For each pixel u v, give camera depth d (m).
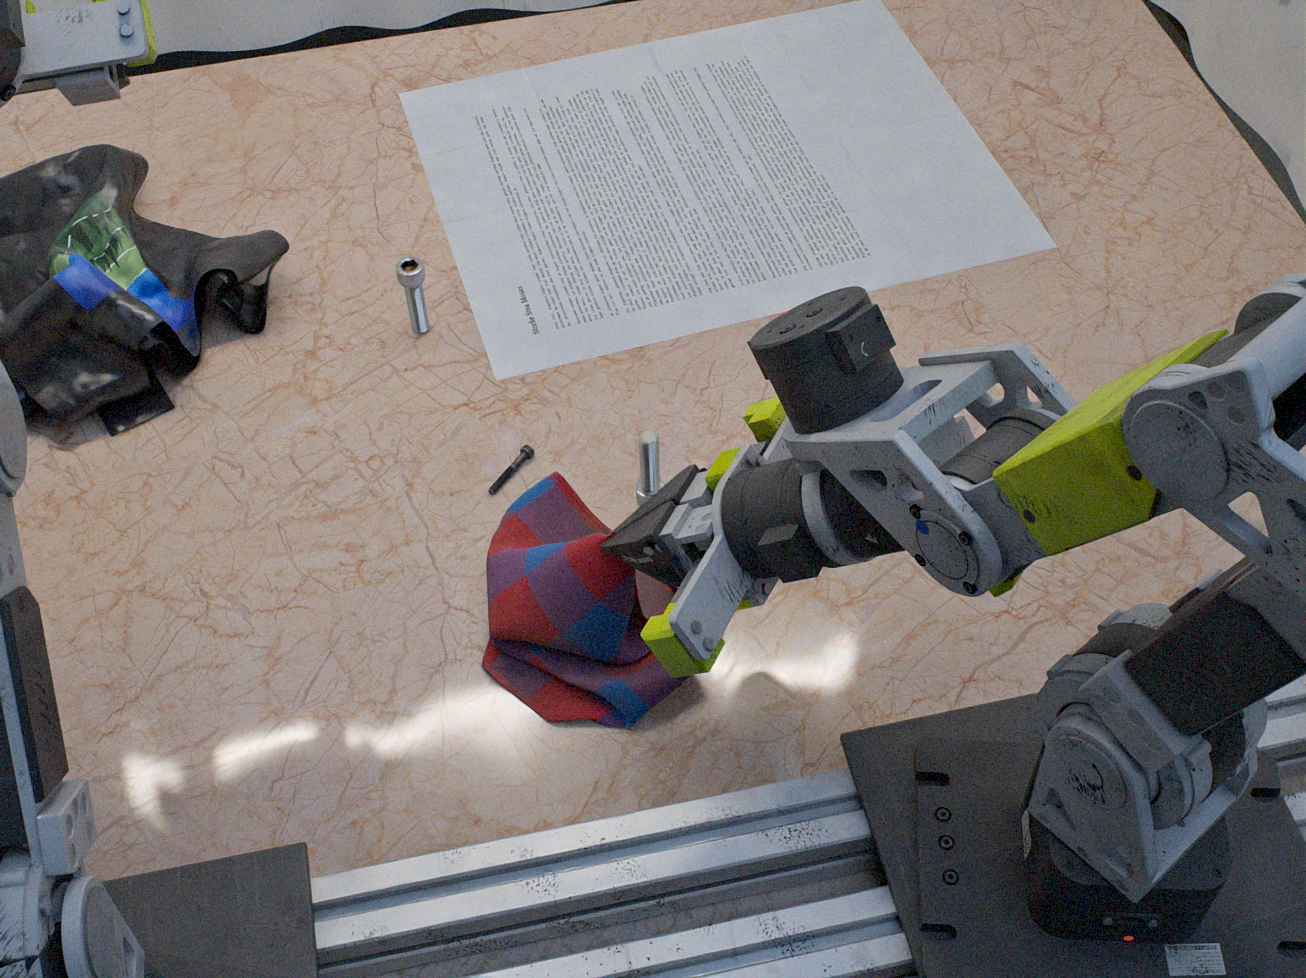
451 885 0.767
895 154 1.165
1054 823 0.684
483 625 0.905
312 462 0.986
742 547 0.747
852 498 0.701
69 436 1.005
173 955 0.724
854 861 0.791
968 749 0.784
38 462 0.992
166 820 0.830
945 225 1.114
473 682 0.881
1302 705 0.821
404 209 1.138
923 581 0.918
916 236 1.107
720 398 1.013
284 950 0.734
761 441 0.819
